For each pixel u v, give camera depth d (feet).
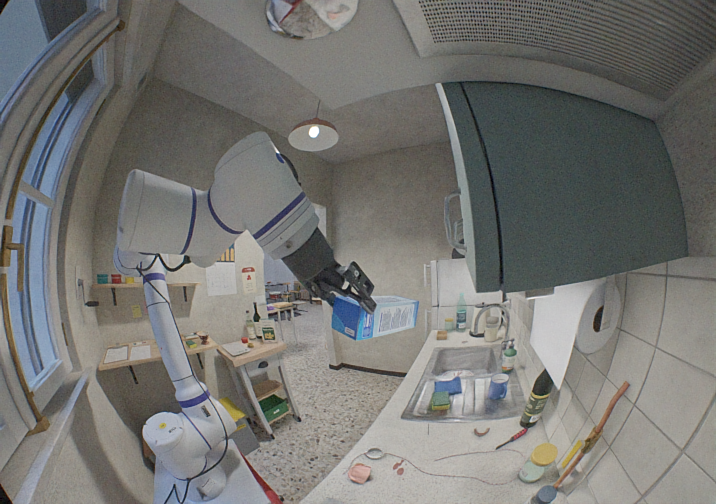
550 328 0.854
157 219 0.365
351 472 0.843
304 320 16.788
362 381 7.253
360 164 8.605
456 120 0.440
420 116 5.711
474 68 0.345
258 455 2.078
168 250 0.480
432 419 1.704
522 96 0.356
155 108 1.186
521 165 0.378
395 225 7.943
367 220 8.365
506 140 0.389
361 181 8.543
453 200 7.189
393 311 1.351
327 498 0.517
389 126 6.341
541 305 1.074
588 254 0.300
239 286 4.498
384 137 7.082
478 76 0.375
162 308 1.033
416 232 7.648
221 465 0.600
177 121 1.991
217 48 1.293
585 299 0.538
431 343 4.293
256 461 1.839
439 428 1.518
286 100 4.174
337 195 8.941
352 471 0.851
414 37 0.255
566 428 0.548
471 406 1.817
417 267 7.587
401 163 7.942
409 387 2.556
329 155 8.150
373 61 0.358
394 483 0.756
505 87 0.374
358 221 8.507
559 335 0.708
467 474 0.716
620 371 0.304
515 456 0.710
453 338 4.411
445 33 0.228
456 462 0.914
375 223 8.236
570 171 0.319
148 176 0.296
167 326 1.018
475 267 0.424
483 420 1.446
